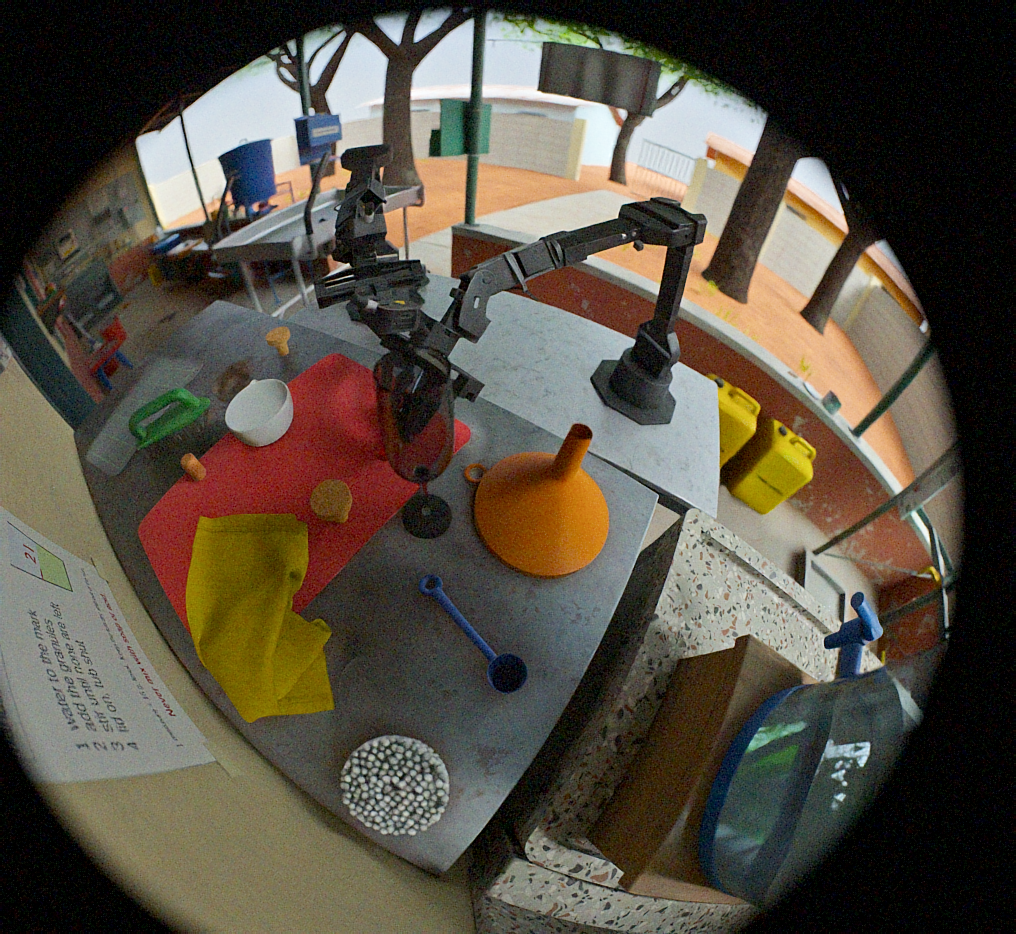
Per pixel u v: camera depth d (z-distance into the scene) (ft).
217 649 0.977
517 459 1.344
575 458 0.972
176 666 0.975
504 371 2.306
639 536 1.326
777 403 3.638
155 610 1.092
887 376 7.926
